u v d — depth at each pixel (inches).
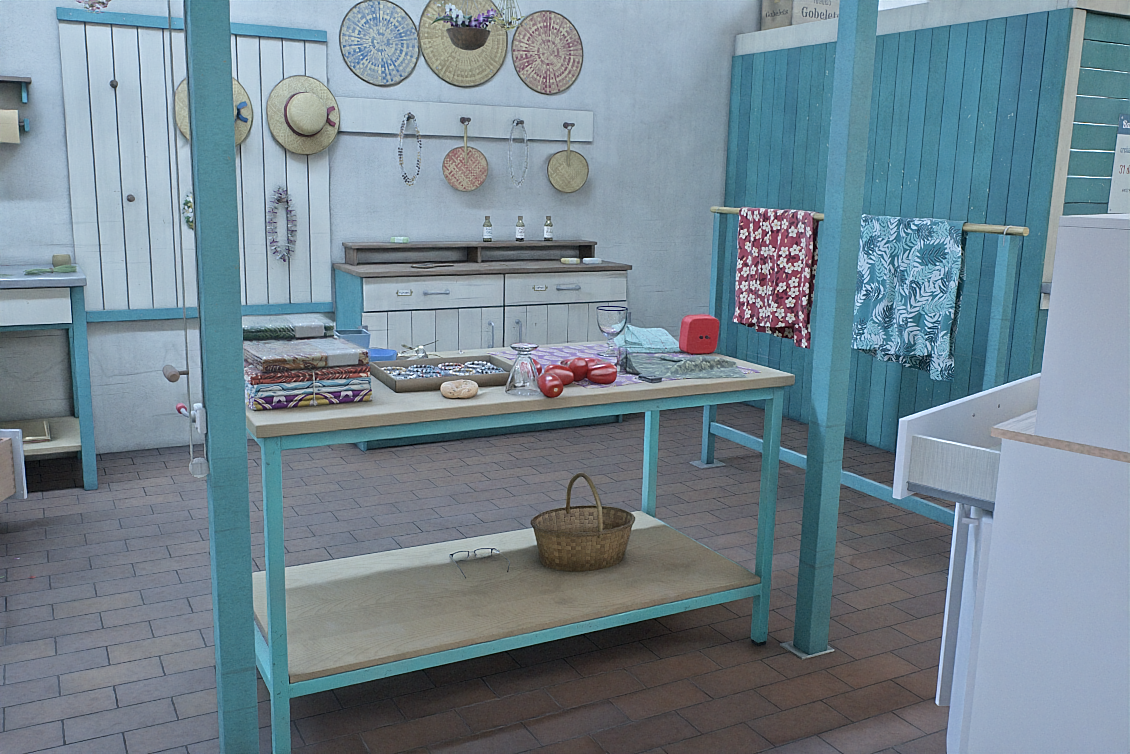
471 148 204.66
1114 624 63.83
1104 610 64.15
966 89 176.51
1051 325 64.26
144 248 180.50
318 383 88.83
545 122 213.00
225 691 81.09
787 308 162.52
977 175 175.79
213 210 73.96
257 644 95.79
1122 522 62.75
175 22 175.64
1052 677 66.98
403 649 93.89
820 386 107.36
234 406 77.28
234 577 79.73
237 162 185.29
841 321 105.30
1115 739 64.65
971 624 71.45
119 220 177.74
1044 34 162.53
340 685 90.80
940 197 183.17
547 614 102.07
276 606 86.55
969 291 179.05
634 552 119.40
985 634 69.85
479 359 108.39
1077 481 64.33
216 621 80.77
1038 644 67.36
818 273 212.67
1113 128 169.93
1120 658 63.83
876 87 194.74
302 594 105.43
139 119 176.30
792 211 160.44
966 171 177.76
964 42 176.17
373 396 93.39
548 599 105.66
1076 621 65.44
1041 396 65.24
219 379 76.38
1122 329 61.39
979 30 173.28
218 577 79.13
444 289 190.88
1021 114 167.28
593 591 107.96
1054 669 66.82
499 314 197.29
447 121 202.80
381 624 98.93
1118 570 63.26
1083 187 169.06
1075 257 62.76
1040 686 67.62
